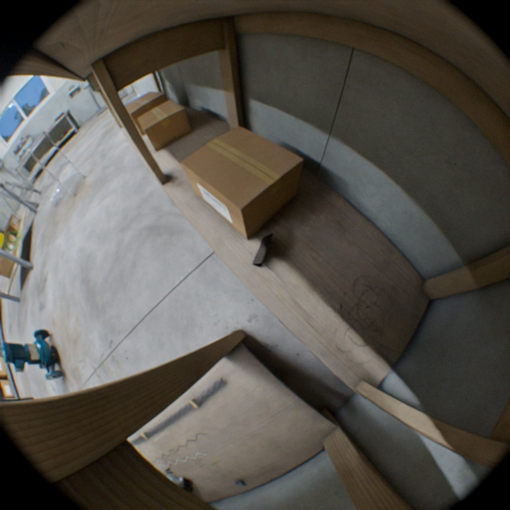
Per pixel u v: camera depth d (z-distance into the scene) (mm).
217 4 83
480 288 334
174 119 749
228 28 291
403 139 350
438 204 382
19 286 703
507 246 176
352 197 699
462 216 320
